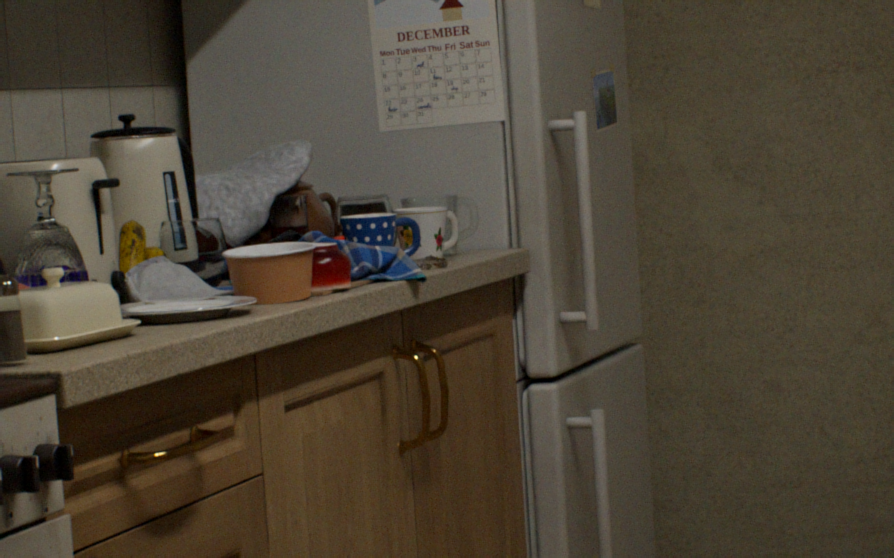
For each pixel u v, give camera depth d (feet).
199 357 7.765
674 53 14.610
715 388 14.712
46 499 6.759
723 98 14.528
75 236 8.746
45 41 10.827
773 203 14.478
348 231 10.296
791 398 14.549
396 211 10.666
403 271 9.771
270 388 8.579
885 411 14.351
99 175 8.976
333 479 9.139
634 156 14.760
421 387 9.792
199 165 12.014
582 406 11.875
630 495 12.719
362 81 11.662
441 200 11.574
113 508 7.361
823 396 14.478
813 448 14.529
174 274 9.381
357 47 11.655
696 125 14.603
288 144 10.984
